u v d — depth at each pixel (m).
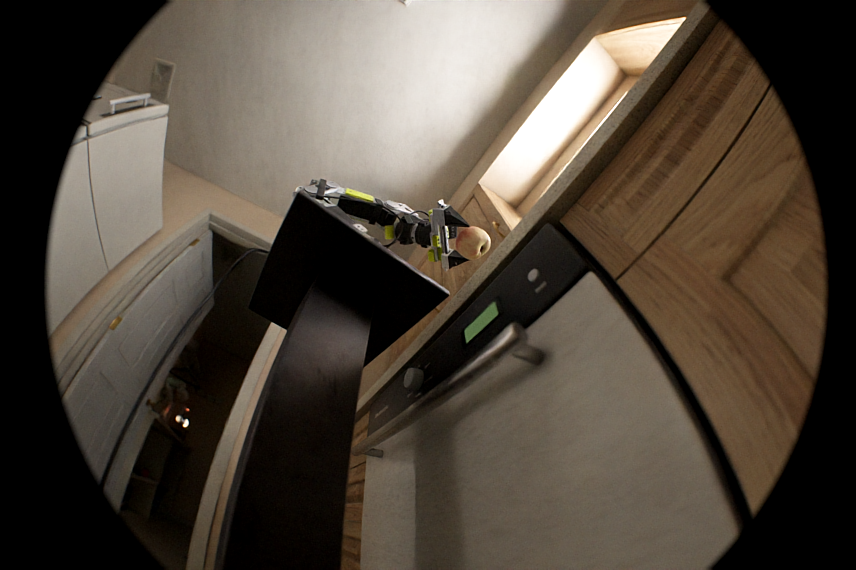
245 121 1.337
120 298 0.692
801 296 0.062
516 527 0.165
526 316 0.286
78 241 0.407
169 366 1.262
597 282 0.221
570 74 1.061
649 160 0.225
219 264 2.081
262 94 1.243
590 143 0.288
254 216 1.658
